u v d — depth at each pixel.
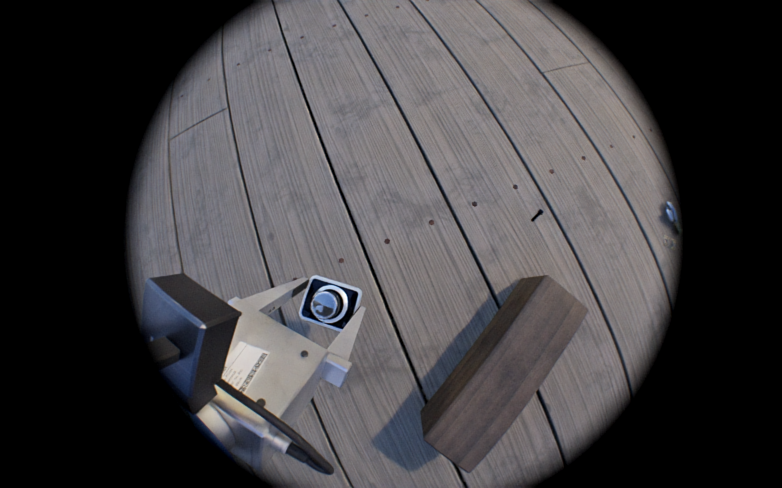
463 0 0.611
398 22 0.588
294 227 0.468
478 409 0.316
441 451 0.304
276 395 0.147
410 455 0.379
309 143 0.508
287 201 0.480
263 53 0.574
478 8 0.602
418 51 0.562
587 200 0.473
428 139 0.506
